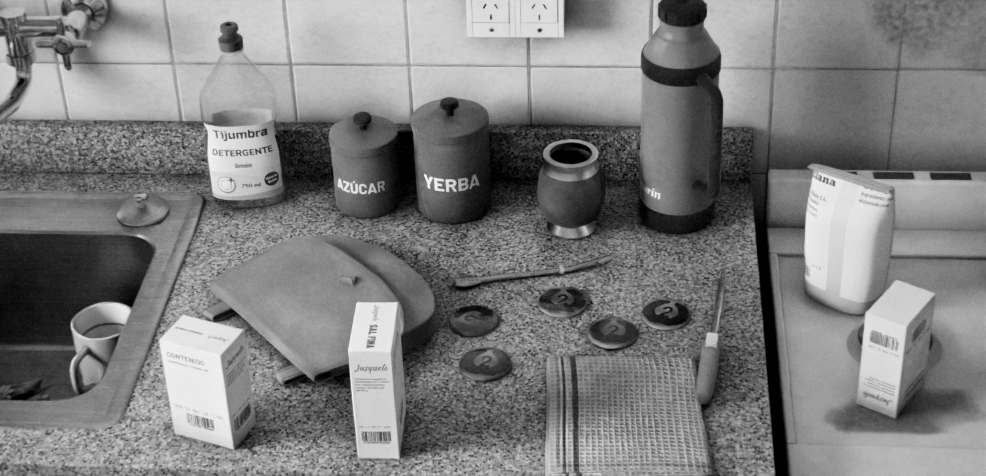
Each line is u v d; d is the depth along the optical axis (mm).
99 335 2255
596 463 1826
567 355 1992
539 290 2098
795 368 2031
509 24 2167
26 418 1924
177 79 2290
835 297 2111
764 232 2292
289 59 2261
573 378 1937
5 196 2307
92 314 2235
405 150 2296
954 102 2220
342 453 1865
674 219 2174
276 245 2139
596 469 1819
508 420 1901
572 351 1998
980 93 2210
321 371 1940
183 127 2306
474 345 2013
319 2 2213
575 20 2199
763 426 1878
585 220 2165
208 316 2067
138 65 2283
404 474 1834
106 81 2300
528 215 2234
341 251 2102
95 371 2200
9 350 2319
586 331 2028
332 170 2321
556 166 2130
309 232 2218
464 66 2246
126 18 2247
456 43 2229
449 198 2200
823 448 1905
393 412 1819
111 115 2327
